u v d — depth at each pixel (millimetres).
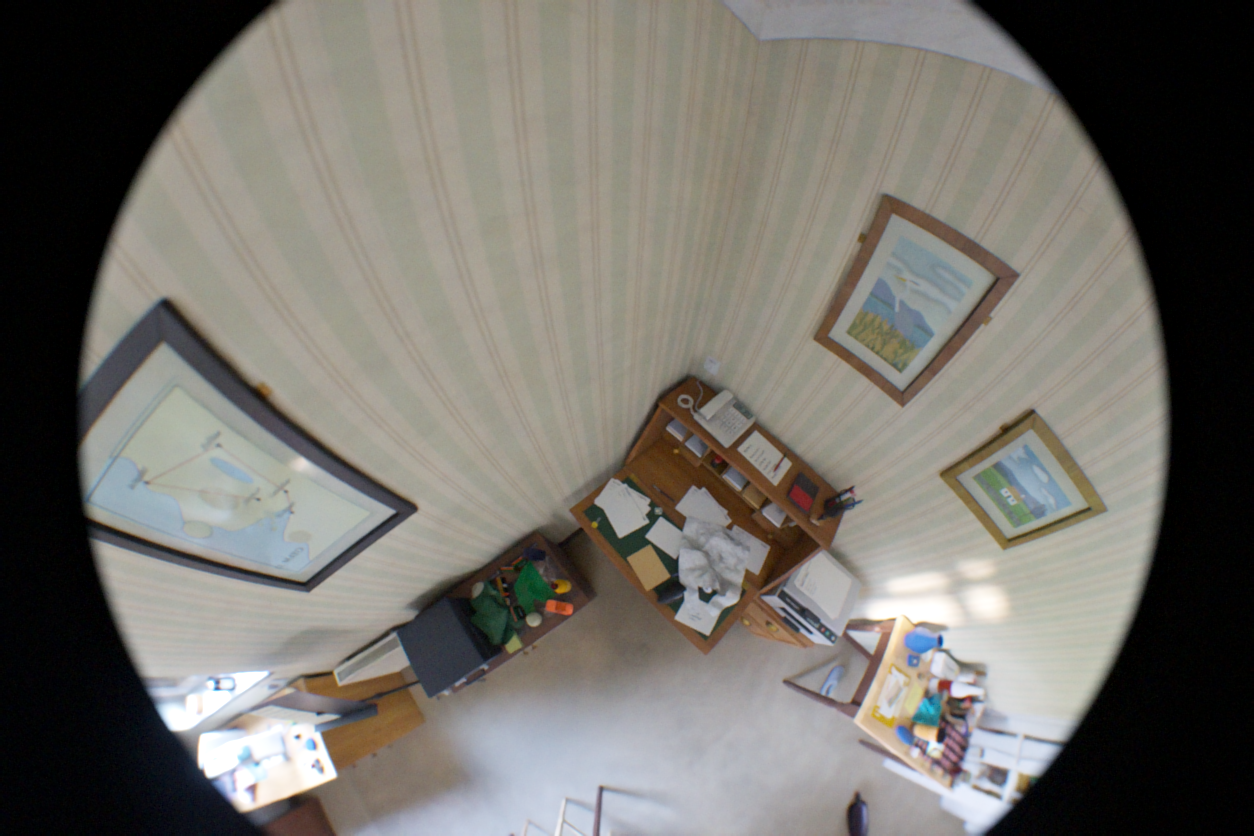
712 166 425
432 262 255
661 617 1312
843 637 1052
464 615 713
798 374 731
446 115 127
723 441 888
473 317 361
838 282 471
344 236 145
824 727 659
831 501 703
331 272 157
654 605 803
